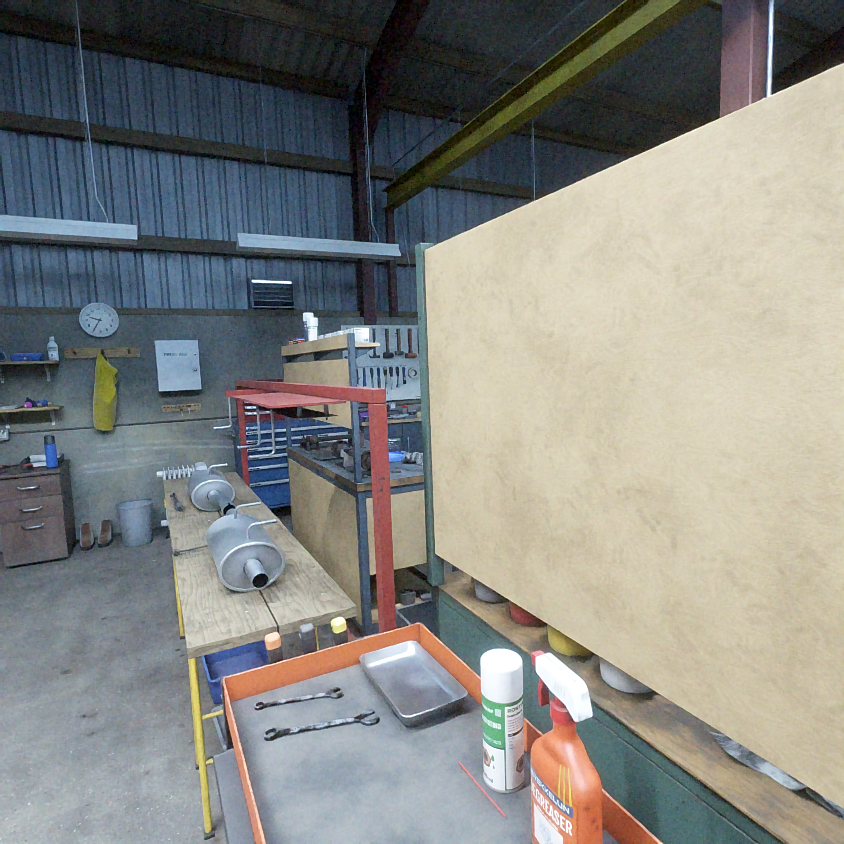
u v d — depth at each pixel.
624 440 0.922
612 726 1.027
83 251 4.849
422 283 1.515
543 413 1.106
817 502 0.659
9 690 2.541
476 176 6.665
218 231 5.347
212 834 1.698
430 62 5.387
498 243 1.197
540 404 1.112
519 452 1.189
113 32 4.769
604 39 3.171
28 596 3.628
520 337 1.154
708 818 0.853
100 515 4.890
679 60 6.124
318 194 5.786
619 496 0.942
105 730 2.230
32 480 4.155
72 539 4.576
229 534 1.787
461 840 0.743
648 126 7.360
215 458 5.305
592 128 7.260
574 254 0.992
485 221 6.750
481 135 4.344
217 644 1.376
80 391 4.747
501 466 1.256
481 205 6.704
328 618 1.509
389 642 1.226
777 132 0.666
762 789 0.819
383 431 1.467
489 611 1.435
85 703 2.419
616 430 0.936
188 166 5.181
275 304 5.644
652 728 0.962
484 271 1.254
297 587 1.690
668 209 0.810
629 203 0.873
